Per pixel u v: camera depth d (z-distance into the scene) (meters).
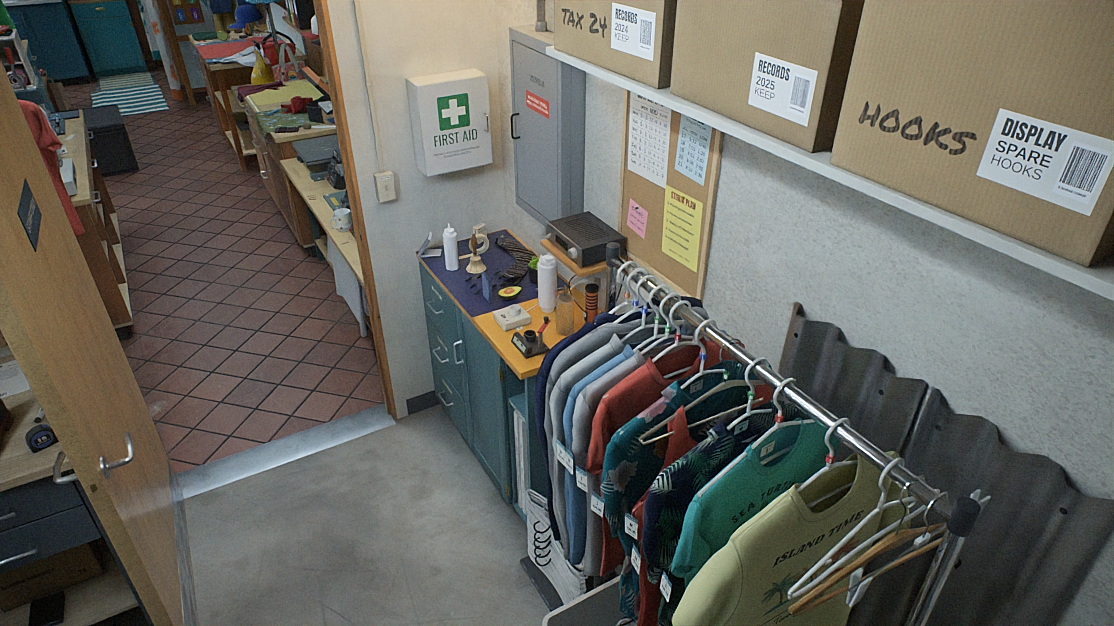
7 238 1.659
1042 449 1.362
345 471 3.266
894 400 1.581
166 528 2.533
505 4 2.732
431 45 2.760
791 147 1.232
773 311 1.902
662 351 1.656
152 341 4.120
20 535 2.170
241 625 2.629
